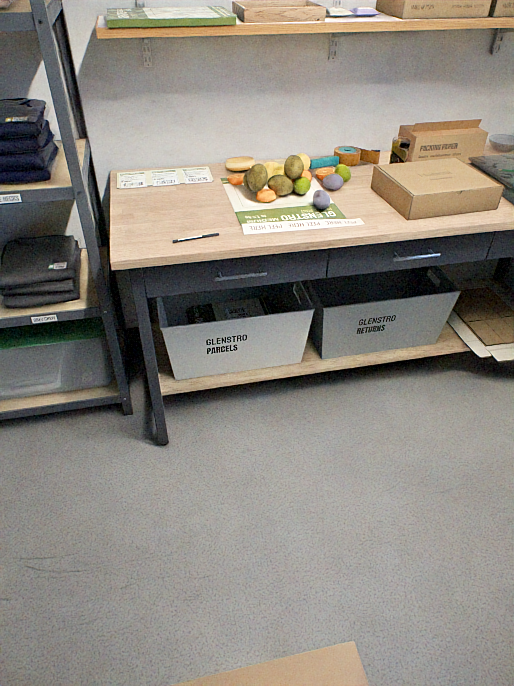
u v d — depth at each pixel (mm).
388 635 1552
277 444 2119
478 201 1741
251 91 1987
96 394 2166
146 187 1910
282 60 1942
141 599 1628
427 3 1691
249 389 2368
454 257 1817
